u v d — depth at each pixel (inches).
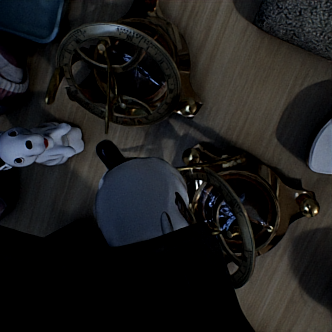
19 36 13.90
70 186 15.09
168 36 12.70
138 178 5.67
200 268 3.92
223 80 12.97
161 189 5.66
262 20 11.56
